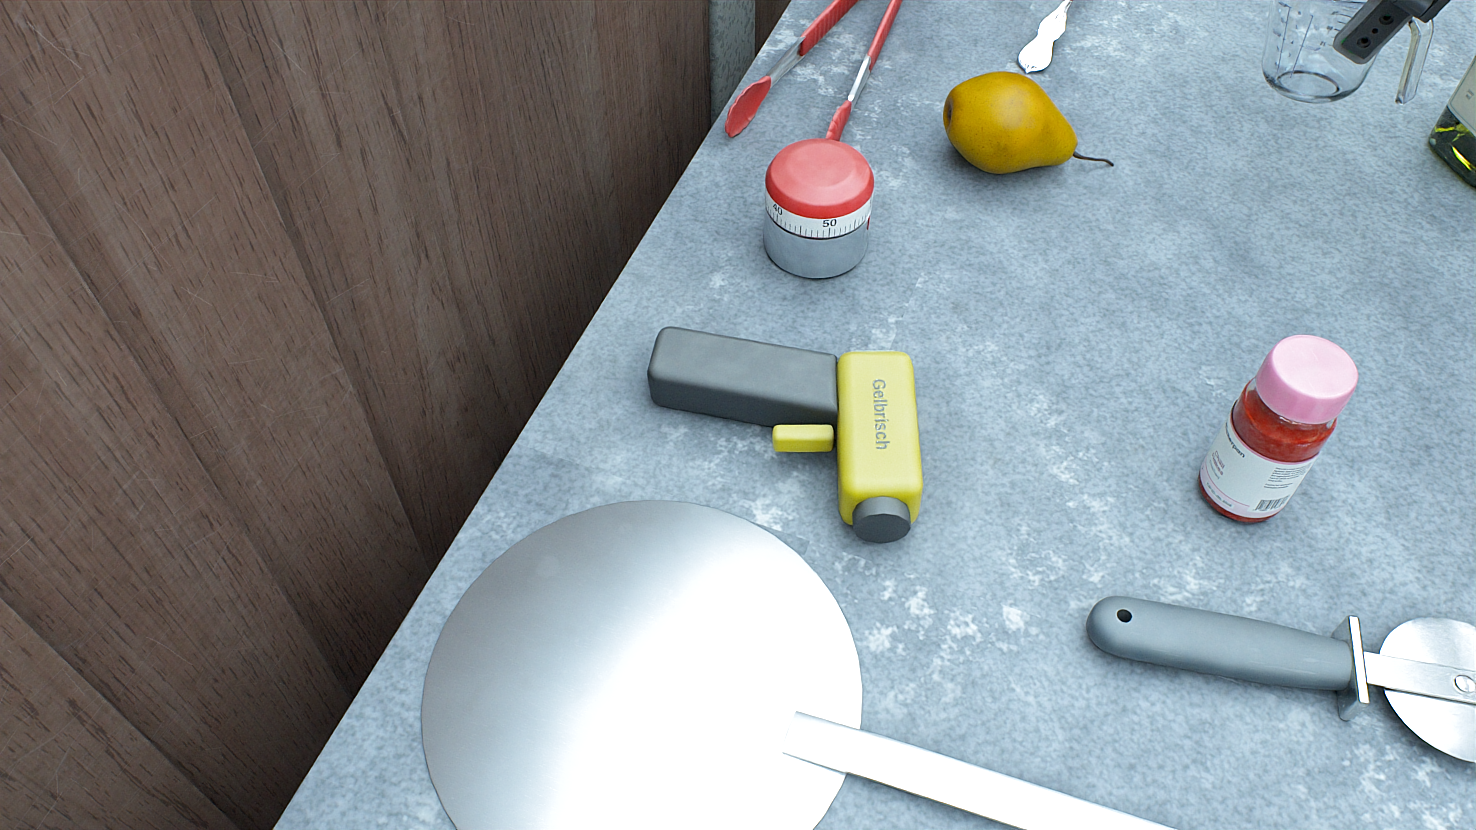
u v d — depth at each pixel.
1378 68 0.819
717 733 0.525
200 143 0.494
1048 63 0.812
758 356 0.618
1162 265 0.704
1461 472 0.613
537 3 0.736
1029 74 0.814
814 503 0.601
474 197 0.734
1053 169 0.755
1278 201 0.737
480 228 0.753
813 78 0.811
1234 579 0.575
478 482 0.858
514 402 0.886
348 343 0.655
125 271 0.484
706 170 0.754
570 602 0.565
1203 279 0.697
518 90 0.754
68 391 0.466
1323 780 0.515
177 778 0.608
